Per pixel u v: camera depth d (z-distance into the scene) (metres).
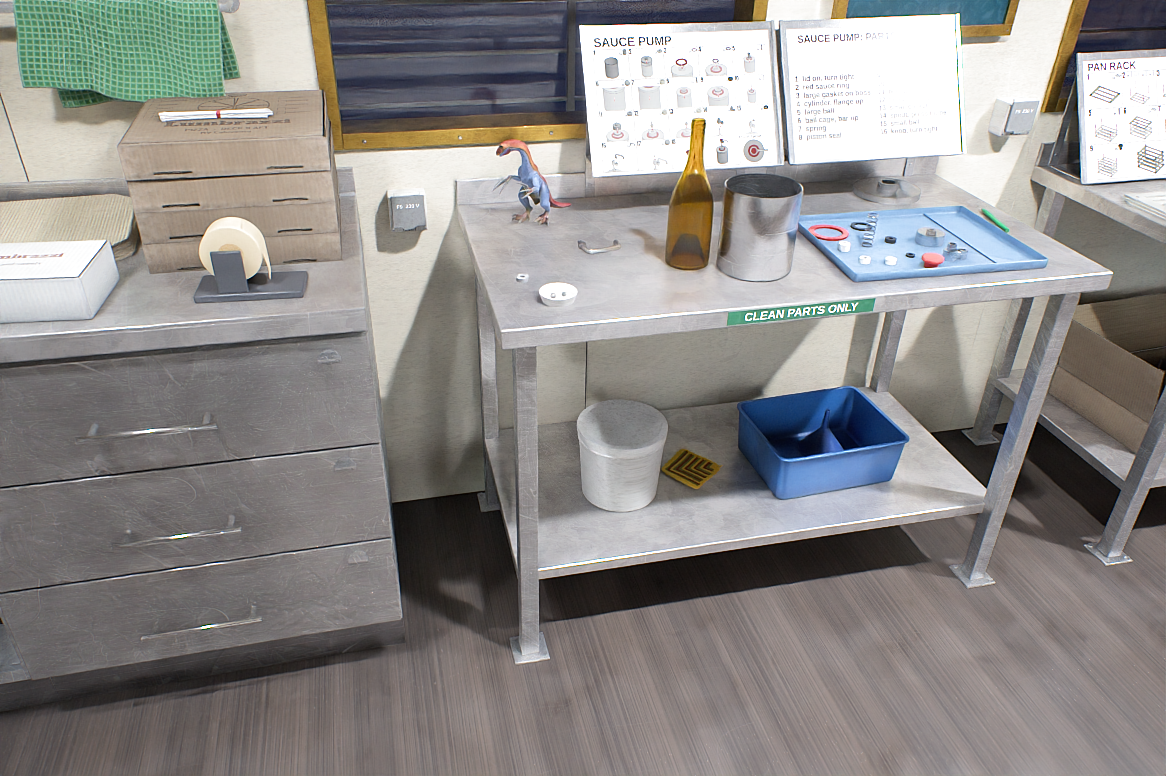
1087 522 2.493
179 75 1.768
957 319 2.643
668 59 1.988
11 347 1.428
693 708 1.933
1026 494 2.594
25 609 1.703
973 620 2.170
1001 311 2.667
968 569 2.280
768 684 1.992
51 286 1.447
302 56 1.870
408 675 1.995
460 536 2.393
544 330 1.585
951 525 2.469
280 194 1.623
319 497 1.727
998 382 2.698
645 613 2.166
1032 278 1.791
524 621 1.988
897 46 2.103
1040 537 2.435
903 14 2.108
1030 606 2.214
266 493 1.695
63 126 1.836
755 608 2.187
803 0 2.053
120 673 1.926
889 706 1.949
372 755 1.823
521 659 2.032
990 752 1.858
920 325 2.623
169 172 1.558
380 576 1.864
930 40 2.120
